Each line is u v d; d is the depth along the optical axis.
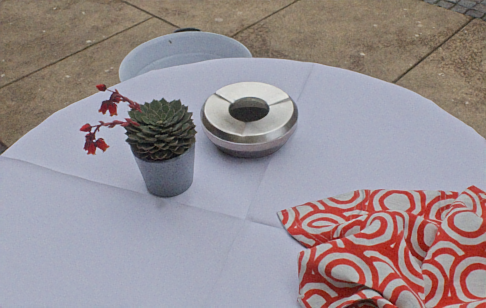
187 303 0.457
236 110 0.659
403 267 0.435
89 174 0.584
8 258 0.498
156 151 0.500
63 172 0.587
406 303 0.411
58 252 0.503
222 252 0.497
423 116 0.637
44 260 0.496
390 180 0.562
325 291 0.446
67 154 0.610
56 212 0.542
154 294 0.464
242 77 0.718
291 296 0.459
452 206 0.495
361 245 0.437
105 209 0.543
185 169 0.532
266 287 0.466
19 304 0.461
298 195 0.550
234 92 0.629
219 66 0.735
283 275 0.475
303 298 0.448
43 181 0.576
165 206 0.544
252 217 0.529
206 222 0.526
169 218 0.531
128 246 0.506
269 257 0.491
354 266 0.433
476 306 0.413
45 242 0.513
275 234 0.512
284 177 0.571
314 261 0.442
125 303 0.458
